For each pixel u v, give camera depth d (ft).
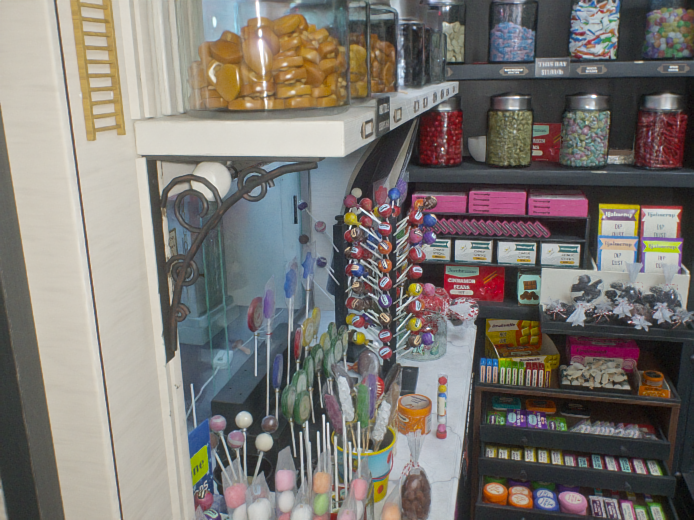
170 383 2.281
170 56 2.143
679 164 6.126
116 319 1.971
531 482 6.543
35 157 1.738
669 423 6.361
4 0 1.638
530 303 6.652
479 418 6.783
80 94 1.751
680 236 6.268
